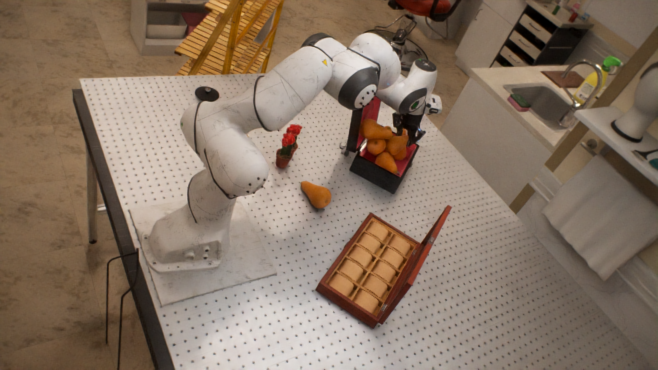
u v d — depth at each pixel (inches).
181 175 57.47
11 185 88.23
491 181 96.37
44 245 82.00
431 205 67.40
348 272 53.11
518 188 91.46
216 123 41.23
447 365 50.04
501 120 92.44
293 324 47.98
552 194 85.30
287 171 63.36
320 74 41.56
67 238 84.19
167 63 128.60
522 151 89.63
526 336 55.98
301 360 45.59
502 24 161.29
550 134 87.11
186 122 42.28
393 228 59.63
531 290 61.56
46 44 119.03
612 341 59.58
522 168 90.14
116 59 123.23
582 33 143.33
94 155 55.58
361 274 53.86
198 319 45.35
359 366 46.96
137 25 126.04
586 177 77.32
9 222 83.02
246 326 46.32
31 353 69.80
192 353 42.96
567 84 104.98
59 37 122.49
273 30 104.78
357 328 49.88
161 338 43.18
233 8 68.48
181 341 43.42
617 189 73.64
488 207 71.03
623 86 73.55
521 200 90.99
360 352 48.05
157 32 127.17
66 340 72.46
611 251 75.57
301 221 57.93
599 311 62.64
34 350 70.19
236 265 50.32
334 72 43.83
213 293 47.71
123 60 123.81
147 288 46.12
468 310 56.36
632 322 77.44
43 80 109.87
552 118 102.02
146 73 122.93
